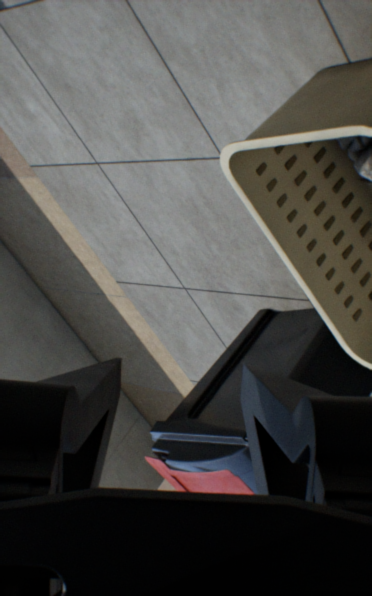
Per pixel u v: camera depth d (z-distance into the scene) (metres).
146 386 3.495
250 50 1.889
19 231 3.128
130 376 3.510
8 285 3.305
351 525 0.147
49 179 2.751
